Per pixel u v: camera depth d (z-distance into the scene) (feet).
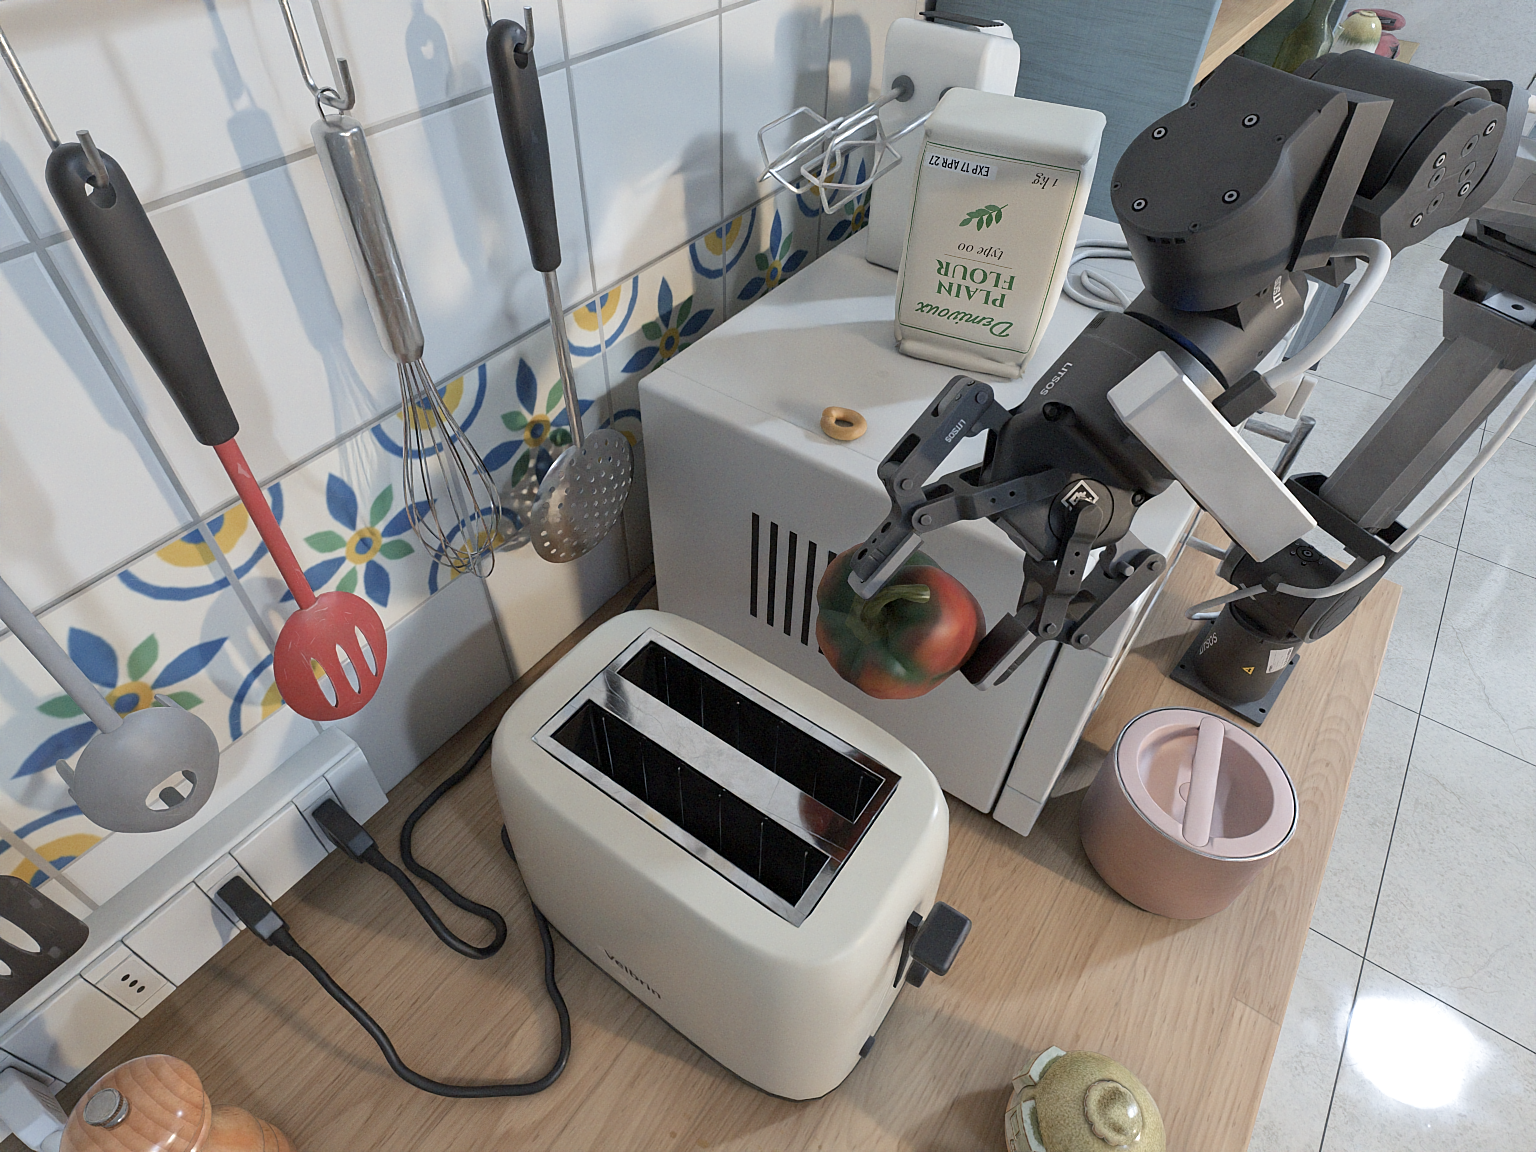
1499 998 4.672
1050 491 1.274
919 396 2.005
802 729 1.680
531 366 2.015
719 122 2.194
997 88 2.051
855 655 1.401
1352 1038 4.518
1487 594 6.747
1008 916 2.076
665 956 1.588
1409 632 6.458
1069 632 1.405
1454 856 5.232
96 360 1.287
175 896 1.717
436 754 2.345
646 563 2.826
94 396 1.305
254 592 1.670
